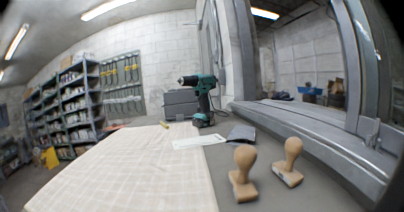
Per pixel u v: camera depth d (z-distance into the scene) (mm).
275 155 251
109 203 150
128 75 1975
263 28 5007
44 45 908
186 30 1809
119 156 306
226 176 212
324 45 2076
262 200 146
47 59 1402
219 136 398
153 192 182
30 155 1701
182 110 645
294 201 126
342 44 1359
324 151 142
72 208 118
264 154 264
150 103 2174
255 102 604
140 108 2170
